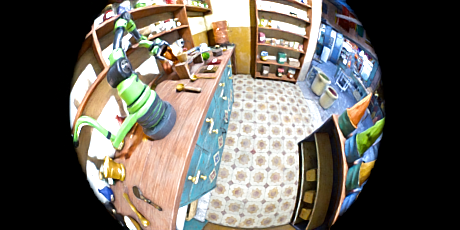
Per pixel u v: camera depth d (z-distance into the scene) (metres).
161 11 0.342
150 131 0.261
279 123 1.144
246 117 1.278
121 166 0.166
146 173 0.193
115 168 0.118
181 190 0.189
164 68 0.592
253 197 0.625
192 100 0.402
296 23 0.797
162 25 0.472
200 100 0.395
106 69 0.124
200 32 1.134
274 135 1.051
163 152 0.254
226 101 0.916
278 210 0.438
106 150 0.151
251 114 1.299
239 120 1.262
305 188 0.463
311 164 0.618
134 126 0.341
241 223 0.408
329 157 0.402
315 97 1.330
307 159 0.674
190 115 0.348
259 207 0.527
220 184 0.766
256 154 0.943
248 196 0.642
